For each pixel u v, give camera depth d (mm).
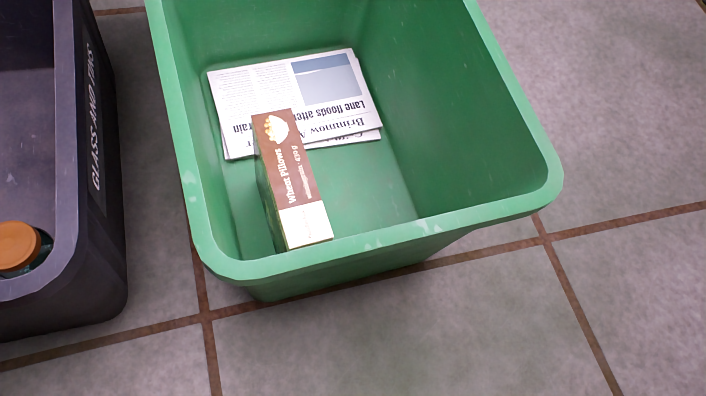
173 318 731
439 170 742
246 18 853
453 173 705
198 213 457
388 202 847
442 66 681
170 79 515
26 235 623
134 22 950
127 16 954
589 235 869
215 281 760
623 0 1129
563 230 869
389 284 790
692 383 781
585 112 984
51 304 531
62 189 452
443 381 738
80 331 710
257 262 443
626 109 999
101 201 625
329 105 899
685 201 921
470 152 655
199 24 834
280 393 706
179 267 763
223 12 828
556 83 1008
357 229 819
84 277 523
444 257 822
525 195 505
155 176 822
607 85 1020
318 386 715
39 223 764
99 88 717
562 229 868
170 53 529
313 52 966
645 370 780
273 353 727
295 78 915
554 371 764
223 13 830
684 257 871
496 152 602
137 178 817
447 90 680
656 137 977
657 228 890
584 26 1084
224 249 527
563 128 962
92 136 624
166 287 748
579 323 801
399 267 791
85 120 601
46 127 833
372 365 736
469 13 604
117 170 777
